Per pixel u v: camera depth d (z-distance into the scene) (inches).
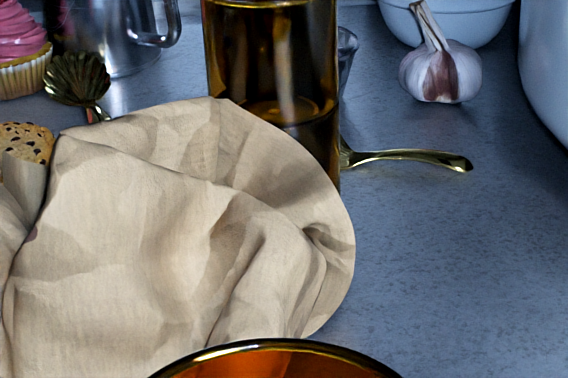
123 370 14.54
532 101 20.01
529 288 16.89
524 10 20.43
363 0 32.78
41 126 24.25
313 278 14.66
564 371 14.78
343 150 22.07
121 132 15.13
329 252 16.32
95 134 14.84
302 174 16.35
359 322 16.26
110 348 14.34
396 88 25.41
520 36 21.19
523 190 20.12
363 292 17.05
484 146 22.08
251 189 17.17
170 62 27.94
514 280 17.14
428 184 20.55
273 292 13.53
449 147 22.11
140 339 14.35
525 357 15.16
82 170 13.72
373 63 27.13
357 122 23.56
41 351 14.02
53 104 25.53
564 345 15.37
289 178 16.47
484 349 15.41
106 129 14.99
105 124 15.06
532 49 19.71
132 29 26.69
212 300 14.81
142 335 14.30
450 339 15.70
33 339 13.96
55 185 13.61
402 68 24.06
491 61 26.95
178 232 14.88
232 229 14.77
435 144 22.28
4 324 14.57
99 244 13.75
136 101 25.41
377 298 16.86
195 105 16.70
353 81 25.97
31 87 25.90
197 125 16.64
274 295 13.51
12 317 14.14
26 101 25.82
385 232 18.86
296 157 16.73
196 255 15.02
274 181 16.70
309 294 14.77
